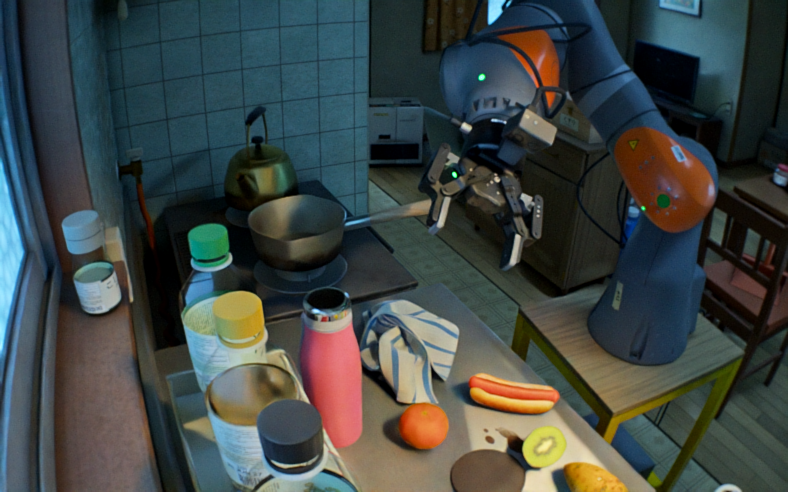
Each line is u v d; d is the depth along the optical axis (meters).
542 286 2.508
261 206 1.086
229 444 0.350
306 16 1.320
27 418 0.314
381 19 3.735
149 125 1.272
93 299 0.458
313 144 1.493
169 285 1.356
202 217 1.296
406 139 3.751
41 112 0.459
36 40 0.425
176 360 0.837
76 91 0.513
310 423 0.245
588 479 0.580
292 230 1.143
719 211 3.311
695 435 1.165
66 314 0.471
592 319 1.133
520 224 0.595
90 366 0.409
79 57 0.561
